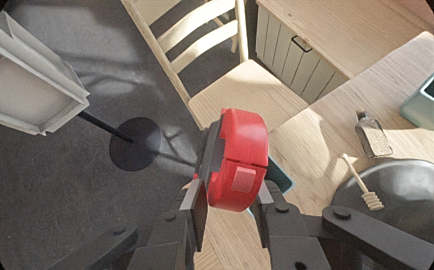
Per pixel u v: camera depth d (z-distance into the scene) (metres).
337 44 0.794
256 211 0.089
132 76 1.504
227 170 0.080
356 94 0.412
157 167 1.215
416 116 0.344
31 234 1.196
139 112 1.378
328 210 0.065
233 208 0.095
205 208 0.109
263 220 0.079
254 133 0.085
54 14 1.966
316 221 0.068
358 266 0.059
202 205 0.101
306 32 0.839
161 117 1.334
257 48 1.265
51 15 1.969
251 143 0.082
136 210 1.143
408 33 0.761
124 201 1.174
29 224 1.221
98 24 1.791
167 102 1.368
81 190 1.244
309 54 0.881
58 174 1.312
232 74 0.825
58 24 1.894
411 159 0.333
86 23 1.826
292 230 0.058
